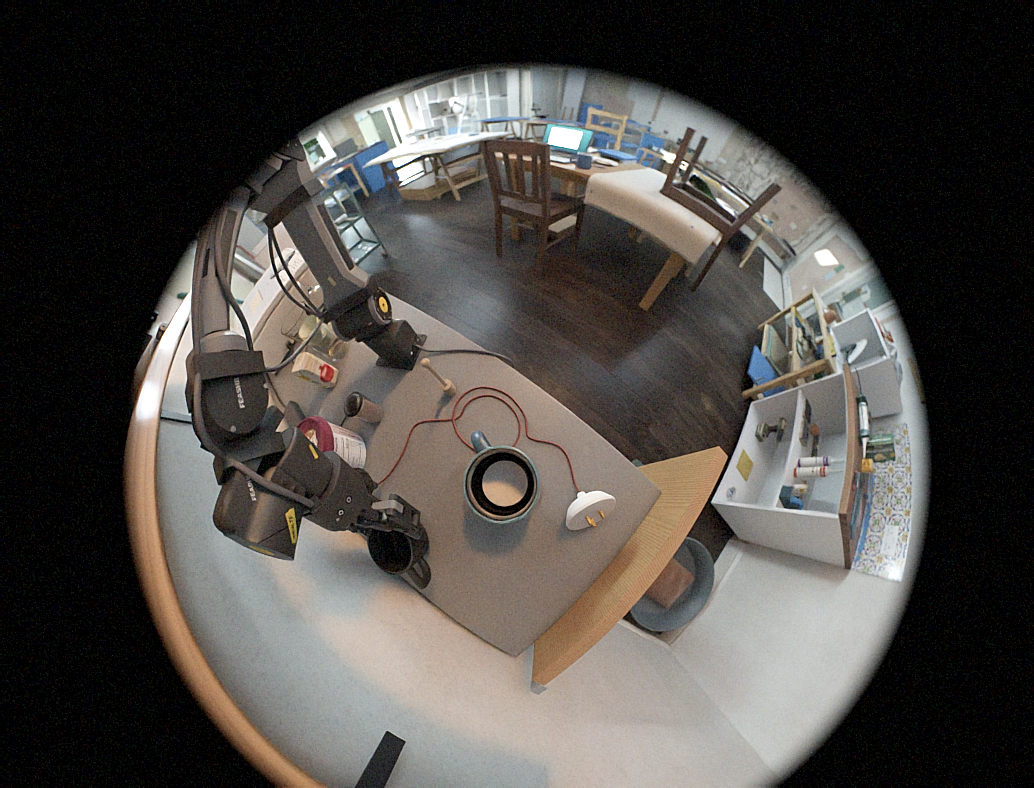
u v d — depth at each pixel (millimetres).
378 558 282
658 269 1211
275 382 358
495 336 1178
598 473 350
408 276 1202
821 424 602
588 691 352
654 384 1170
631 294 1195
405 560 319
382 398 354
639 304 1177
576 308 1187
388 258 1216
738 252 1262
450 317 1184
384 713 120
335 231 108
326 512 151
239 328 213
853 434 243
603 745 195
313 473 137
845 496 247
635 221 585
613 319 1185
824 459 442
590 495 293
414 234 1228
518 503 341
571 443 352
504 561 345
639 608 1101
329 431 250
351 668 144
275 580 146
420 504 348
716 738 206
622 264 1208
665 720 300
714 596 966
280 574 159
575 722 243
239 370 57
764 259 1282
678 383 1171
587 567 345
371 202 1291
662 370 1173
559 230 1124
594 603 293
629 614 1120
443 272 1201
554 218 784
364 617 226
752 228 1107
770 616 537
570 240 1217
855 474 222
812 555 459
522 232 1155
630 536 346
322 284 151
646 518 343
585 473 350
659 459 1153
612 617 246
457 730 150
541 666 256
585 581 344
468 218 1233
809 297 492
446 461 350
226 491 58
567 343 1177
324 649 137
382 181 1208
